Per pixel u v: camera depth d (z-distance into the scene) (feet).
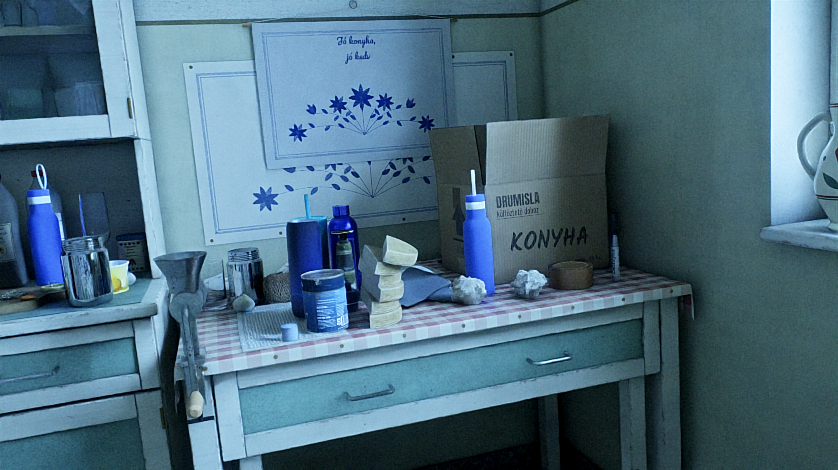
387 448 6.803
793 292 4.120
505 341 4.566
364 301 4.576
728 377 4.753
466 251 4.943
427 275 5.125
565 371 4.766
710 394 4.957
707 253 4.812
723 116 4.508
